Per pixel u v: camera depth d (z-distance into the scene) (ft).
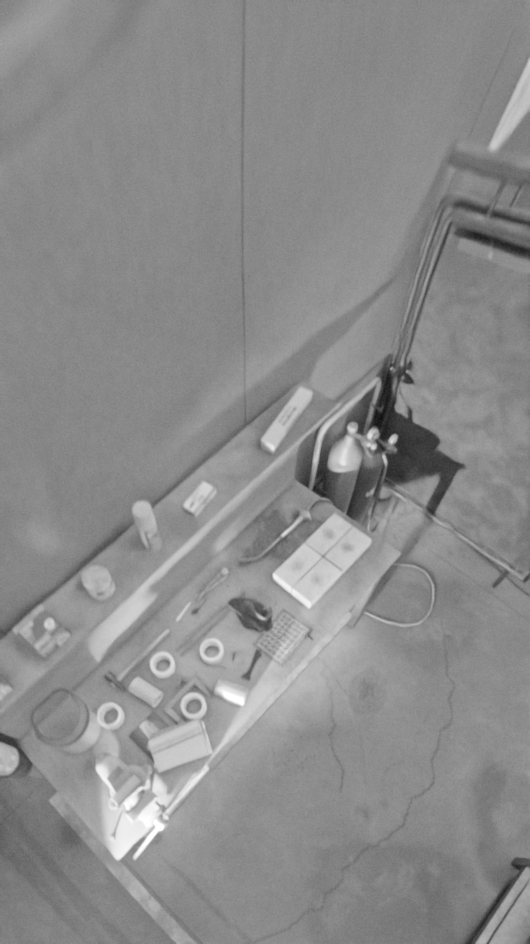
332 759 9.628
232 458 6.256
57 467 4.557
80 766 6.957
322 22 3.988
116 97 3.104
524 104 6.857
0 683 4.986
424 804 9.233
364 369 8.128
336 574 7.679
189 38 3.311
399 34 4.627
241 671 7.373
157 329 4.352
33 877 9.056
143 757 6.963
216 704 7.200
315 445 8.661
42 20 2.839
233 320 5.008
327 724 9.888
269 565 8.036
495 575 10.961
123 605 6.902
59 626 5.208
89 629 5.449
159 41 3.194
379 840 9.038
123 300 3.874
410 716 9.872
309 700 10.088
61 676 6.885
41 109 2.881
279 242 4.714
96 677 7.446
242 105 3.707
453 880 8.701
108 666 7.503
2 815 9.508
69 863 9.131
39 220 3.057
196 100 3.447
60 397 4.069
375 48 4.474
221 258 4.317
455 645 10.388
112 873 9.035
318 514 8.362
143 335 4.281
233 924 8.627
